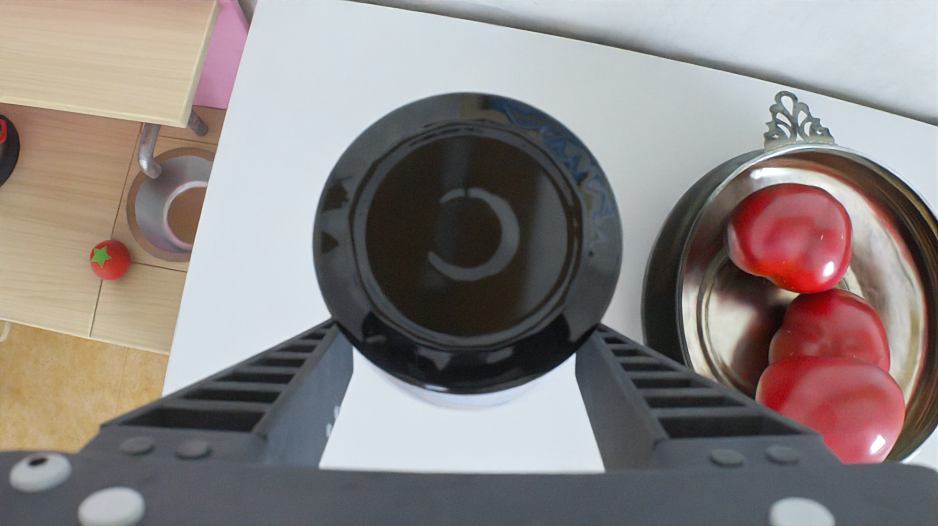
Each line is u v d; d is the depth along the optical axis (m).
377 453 0.444
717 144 0.500
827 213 0.408
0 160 0.706
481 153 0.128
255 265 0.462
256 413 0.094
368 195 0.127
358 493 0.060
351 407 0.449
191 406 0.095
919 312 0.470
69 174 0.725
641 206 0.487
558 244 0.125
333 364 0.130
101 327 0.698
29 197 0.718
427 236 0.125
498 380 0.121
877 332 0.404
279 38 0.493
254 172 0.473
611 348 0.128
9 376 1.170
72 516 0.053
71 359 1.185
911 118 0.547
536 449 0.451
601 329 0.141
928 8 0.397
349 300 0.123
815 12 0.435
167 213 0.778
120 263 0.681
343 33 0.497
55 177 0.724
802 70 0.514
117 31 0.492
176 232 0.776
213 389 0.103
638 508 0.058
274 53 0.491
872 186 0.470
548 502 0.059
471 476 0.063
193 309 0.453
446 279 0.124
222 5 0.515
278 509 0.057
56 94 0.480
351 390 0.451
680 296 0.400
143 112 0.482
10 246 0.706
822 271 0.404
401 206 0.126
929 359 0.455
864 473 0.062
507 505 0.058
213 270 0.459
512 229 0.125
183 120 0.487
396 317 0.122
